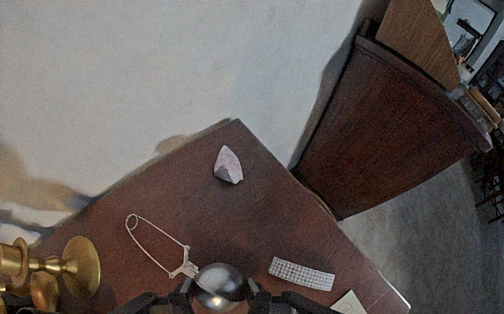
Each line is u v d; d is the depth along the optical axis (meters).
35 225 0.105
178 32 0.132
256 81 0.263
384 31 0.268
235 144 0.244
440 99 0.221
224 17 0.149
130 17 0.091
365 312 0.116
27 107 0.060
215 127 0.280
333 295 0.134
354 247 0.166
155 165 0.216
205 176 0.213
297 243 0.171
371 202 0.564
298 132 0.584
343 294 0.134
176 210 0.184
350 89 0.432
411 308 0.496
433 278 0.576
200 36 0.150
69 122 0.105
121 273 0.128
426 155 0.309
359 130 0.477
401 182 0.411
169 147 0.239
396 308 0.112
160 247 0.156
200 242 0.166
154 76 0.149
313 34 0.255
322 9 0.217
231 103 0.264
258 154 0.237
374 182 0.513
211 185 0.206
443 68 0.198
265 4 0.162
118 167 0.189
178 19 0.122
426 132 0.289
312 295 0.136
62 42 0.061
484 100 0.150
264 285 0.143
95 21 0.072
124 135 0.168
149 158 0.223
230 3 0.139
